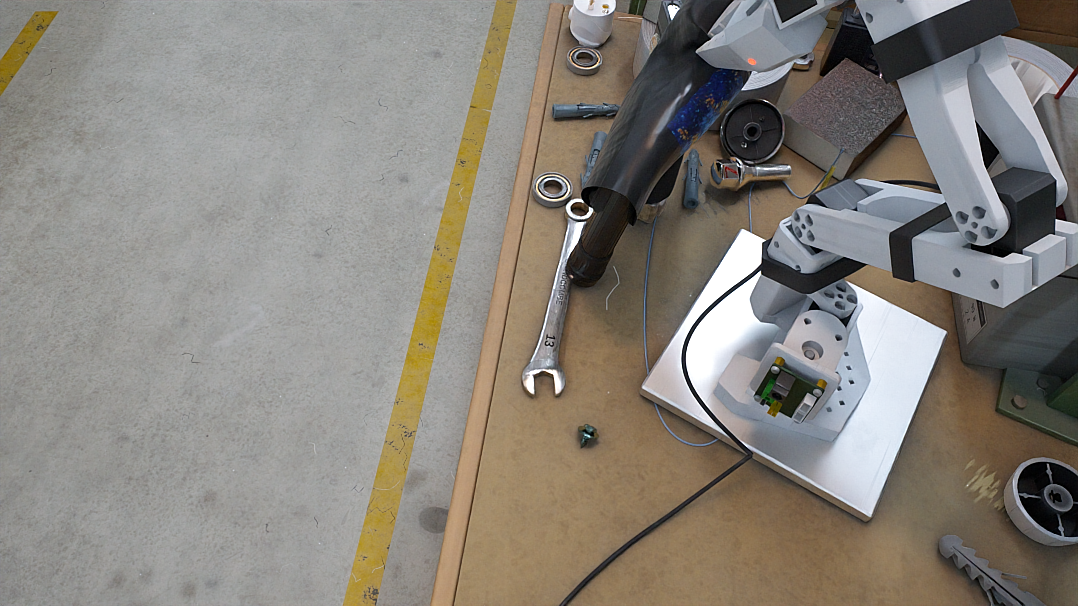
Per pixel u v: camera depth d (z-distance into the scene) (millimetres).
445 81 2015
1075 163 544
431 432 1530
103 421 1493
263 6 2108
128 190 1770
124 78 1941
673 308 643
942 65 395
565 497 556
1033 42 1239
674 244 676
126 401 1517
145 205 1753
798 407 528
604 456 573
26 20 2018
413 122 1936
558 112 733
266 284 1672
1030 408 612
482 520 543
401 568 1396
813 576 540
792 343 529
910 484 580
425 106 1966
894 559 550
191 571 1368
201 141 1857
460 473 559
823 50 818
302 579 1375
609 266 659
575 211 686
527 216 680
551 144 724
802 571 541
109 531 1392
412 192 1825
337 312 1650
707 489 552
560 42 795
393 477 1478
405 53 2057
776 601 530
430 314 1663
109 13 2053
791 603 530
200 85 1947
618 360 614
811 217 502
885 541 556
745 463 579
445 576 523
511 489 556
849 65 764
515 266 654
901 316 638
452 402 1565
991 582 532
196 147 1847
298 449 1493
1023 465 571
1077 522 570
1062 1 813
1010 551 559
